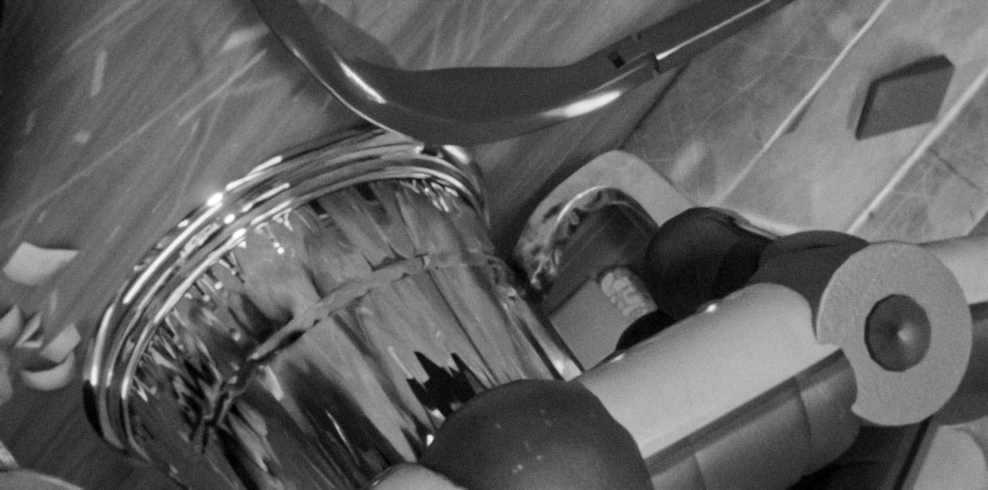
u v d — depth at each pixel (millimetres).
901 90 568
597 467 148
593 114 503
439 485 147
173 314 443
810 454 158
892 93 567
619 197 470
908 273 160
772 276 167
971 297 163
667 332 159
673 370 154
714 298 202
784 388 155
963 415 176
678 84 509
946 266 161
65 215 418
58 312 438
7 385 417
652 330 218
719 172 500
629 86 407
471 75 402
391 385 422
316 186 445
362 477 416
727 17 408
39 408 457
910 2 546
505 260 464
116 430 470
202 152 429
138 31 393
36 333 439
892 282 159
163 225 438
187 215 439
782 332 157
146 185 426
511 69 405
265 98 429
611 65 405
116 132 410
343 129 451
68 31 382
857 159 591
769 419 154
